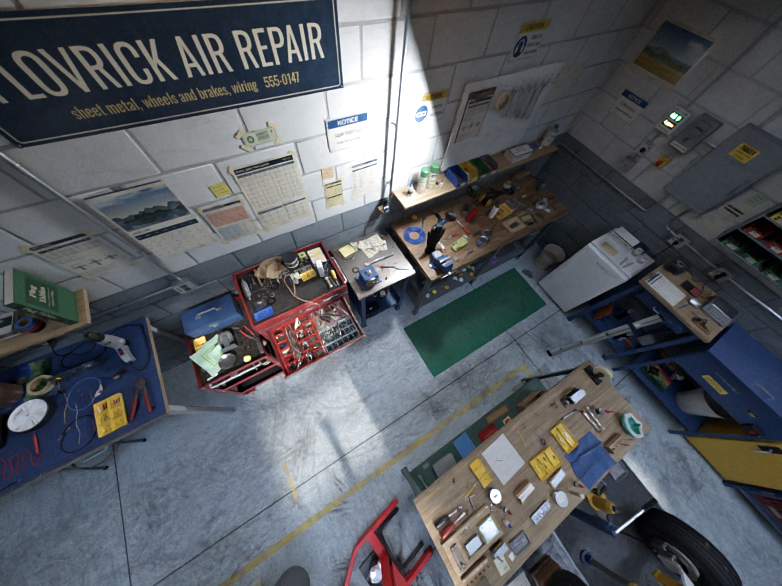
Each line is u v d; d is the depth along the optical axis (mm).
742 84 1685
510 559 1355
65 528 1870
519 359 2762
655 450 2489
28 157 870
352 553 1895
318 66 1075
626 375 2800
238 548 1905
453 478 1487
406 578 1888
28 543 1822
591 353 2875
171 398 2288
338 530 2002
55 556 1806
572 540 1759
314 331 1776
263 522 1981
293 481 2109
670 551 1582
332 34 1014
